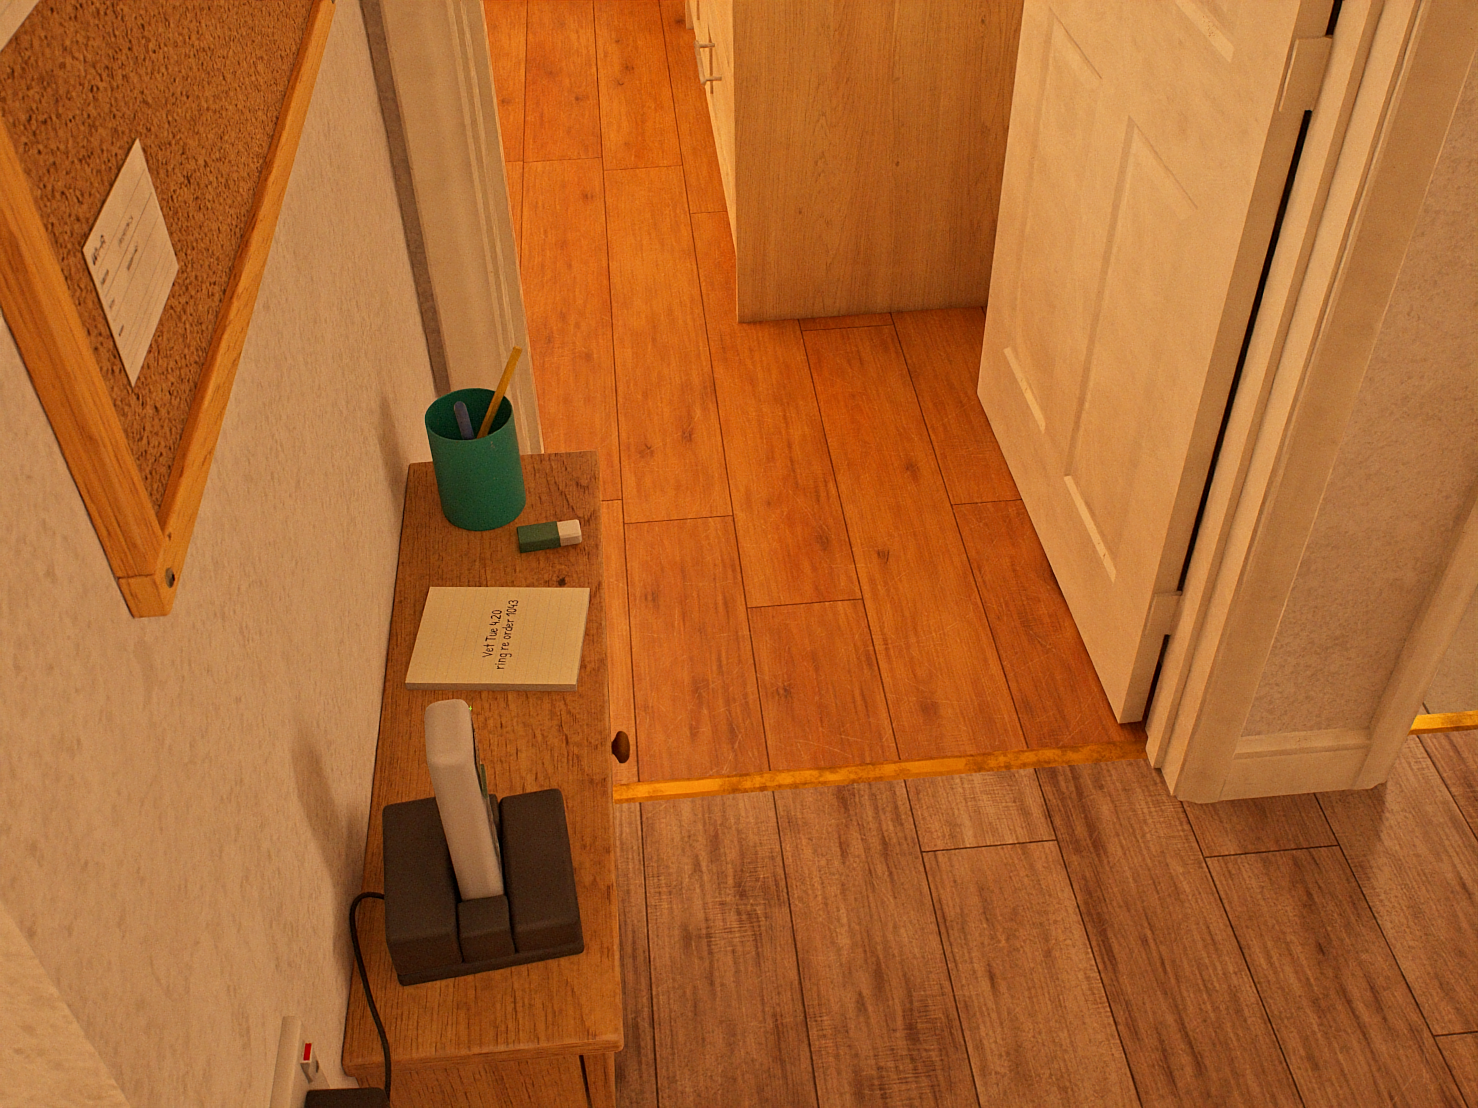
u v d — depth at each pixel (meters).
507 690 1.051
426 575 1.143
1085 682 2.219
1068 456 2.258
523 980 0.877
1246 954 1.867
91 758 0.510
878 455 2.637
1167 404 1.842
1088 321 2.102
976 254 2.906
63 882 0.479
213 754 0.648
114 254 0.544
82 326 0.493
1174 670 1.973
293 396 0.851
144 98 0.595
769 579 2.400
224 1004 0.637
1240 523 1.745
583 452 1.255
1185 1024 1.796
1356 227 1.428
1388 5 1.325
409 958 0.854
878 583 2.389
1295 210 1.514
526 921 0.861
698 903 1.939
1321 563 1.761
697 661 2.266
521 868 0.889
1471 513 1.705
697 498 2.557
